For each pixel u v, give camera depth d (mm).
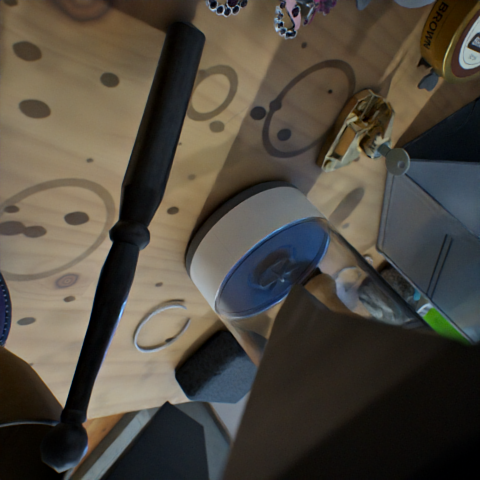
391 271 656
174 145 252
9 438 278
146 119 251
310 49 339
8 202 289
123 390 502
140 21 261
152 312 438
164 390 552
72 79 262
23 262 324
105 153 302
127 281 232
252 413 56
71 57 254
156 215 362
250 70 322
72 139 284
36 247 321
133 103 290
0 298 267
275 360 68
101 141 295
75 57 255
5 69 241
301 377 52
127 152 311
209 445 2415
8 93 249
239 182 389
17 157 274
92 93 273
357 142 405
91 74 265
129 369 482
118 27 257
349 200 502
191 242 399
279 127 373
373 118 418
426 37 389
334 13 330
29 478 271
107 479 102
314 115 386
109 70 269
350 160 437
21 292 340
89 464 2479
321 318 67
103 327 225
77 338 406
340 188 478
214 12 281
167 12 266
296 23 300
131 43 266
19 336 368
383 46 378
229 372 524
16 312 350
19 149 271
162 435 117
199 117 324
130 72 277
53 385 431
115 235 235
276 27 294
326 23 332
